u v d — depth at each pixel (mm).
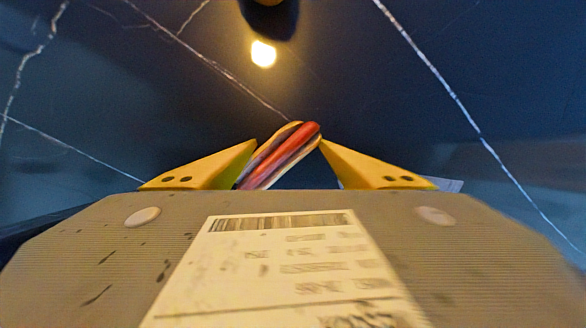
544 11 131
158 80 119
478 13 126
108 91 119
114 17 106
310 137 110
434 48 131
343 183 73
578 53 145
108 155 133
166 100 124
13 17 101
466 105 150
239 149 90
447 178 176
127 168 138
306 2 113
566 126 169
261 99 131
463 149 166
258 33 116
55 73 112
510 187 190
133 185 143
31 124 120
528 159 179
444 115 151
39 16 102
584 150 183
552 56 143
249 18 113
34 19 102
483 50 136
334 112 140
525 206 203
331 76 130
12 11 100
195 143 137
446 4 122
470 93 147
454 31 129
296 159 120
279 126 139
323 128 144
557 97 157
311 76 129
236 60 120
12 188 134
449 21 126
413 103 145
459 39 131
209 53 117
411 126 152
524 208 204
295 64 125
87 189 140
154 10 106
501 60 140
